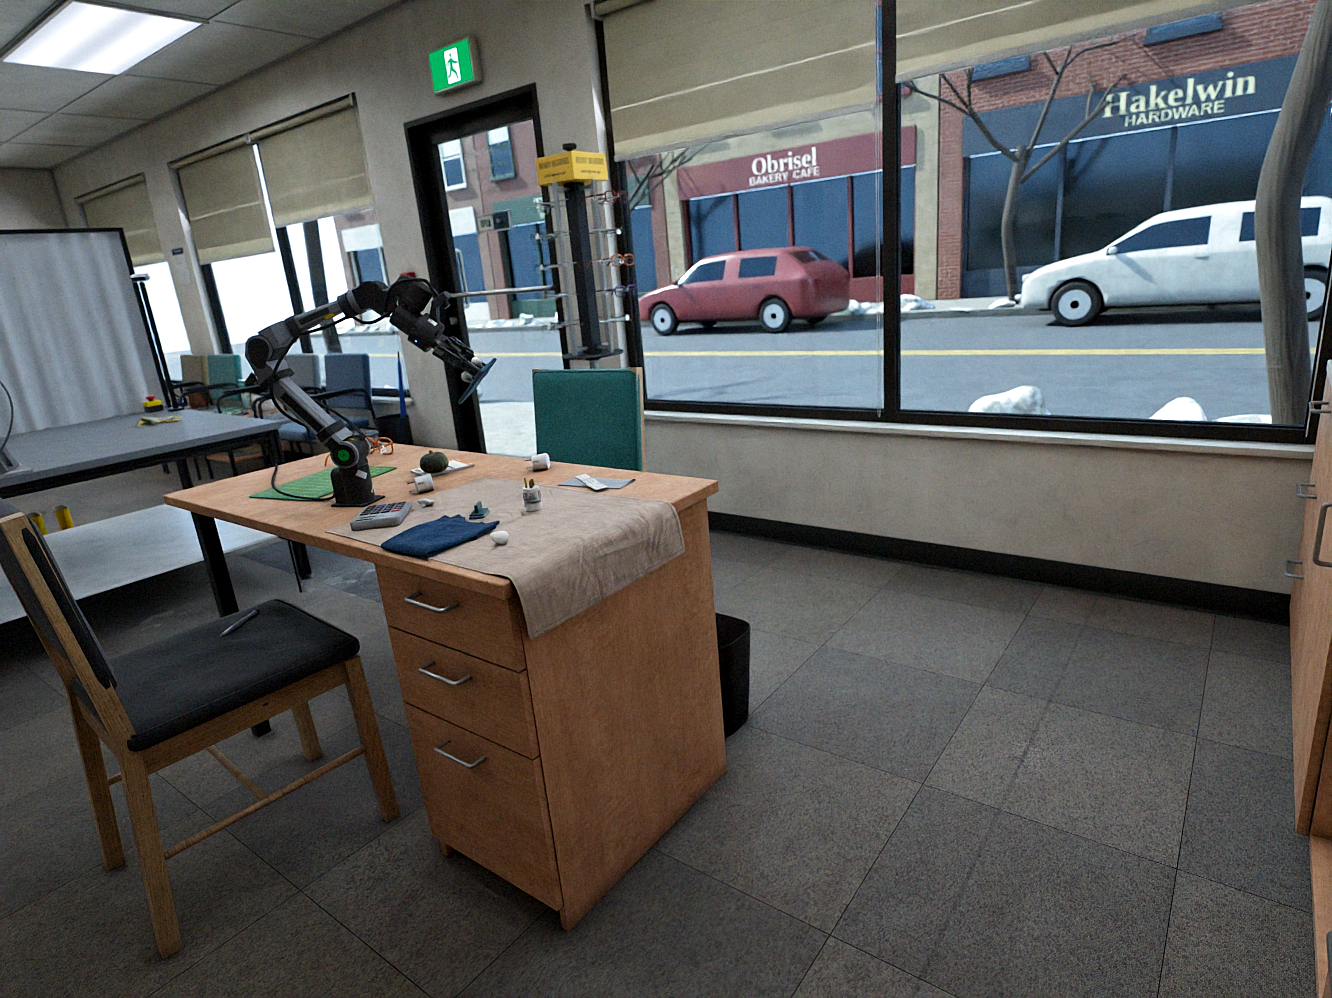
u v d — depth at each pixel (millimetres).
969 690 2155
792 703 2171
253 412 4855
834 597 2808
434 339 1658
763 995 1321
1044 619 2510
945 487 2872
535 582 1275
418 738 1597
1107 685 2119
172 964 1494
